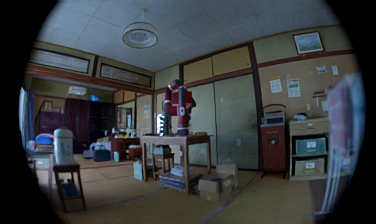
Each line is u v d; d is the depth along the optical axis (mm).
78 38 2140
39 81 3355
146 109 4363
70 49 2357
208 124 3171
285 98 2272
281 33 2306
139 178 2219
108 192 1545
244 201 1357
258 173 2287
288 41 2251
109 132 5050
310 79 2016
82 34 2064
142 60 3474
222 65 3052
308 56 2016
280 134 1900
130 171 2678
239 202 1351
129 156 3946
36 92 3262
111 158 3815
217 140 2976
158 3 1739
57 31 1725
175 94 1992
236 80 2848
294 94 2179
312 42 1921
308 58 2017
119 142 3842
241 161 2641
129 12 1831
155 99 4161
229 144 2819
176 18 2102
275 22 2059
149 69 4052
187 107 2449
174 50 3125
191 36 2627
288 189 1425
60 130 991
